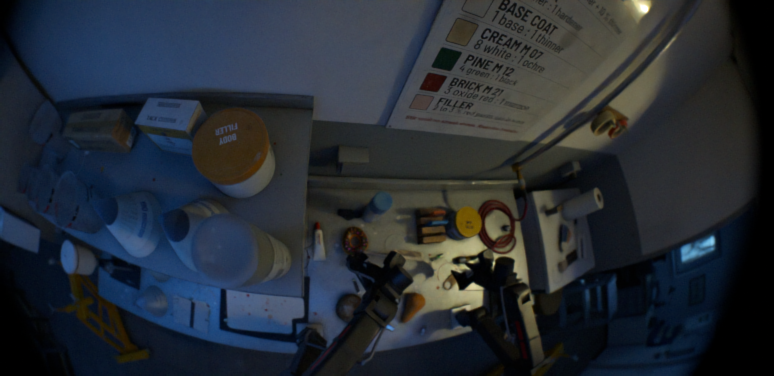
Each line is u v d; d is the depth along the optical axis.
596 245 0.903
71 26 0.137
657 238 0.484
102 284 0.402
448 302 0.735
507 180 0.958
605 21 0.233
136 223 0.235
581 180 1.110
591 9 0.224
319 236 0.750
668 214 0.445
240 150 0.298
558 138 0.590
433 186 0.900
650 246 0.517
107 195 0.266
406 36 0.336
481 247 0.868
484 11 0.277
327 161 0.724
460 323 0.659
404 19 0.308
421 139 0.626
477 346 1.343
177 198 0.319
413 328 0.668
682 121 0.387
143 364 0.652
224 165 0.283
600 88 0.405
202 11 0.250
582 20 0.249
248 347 0.523
